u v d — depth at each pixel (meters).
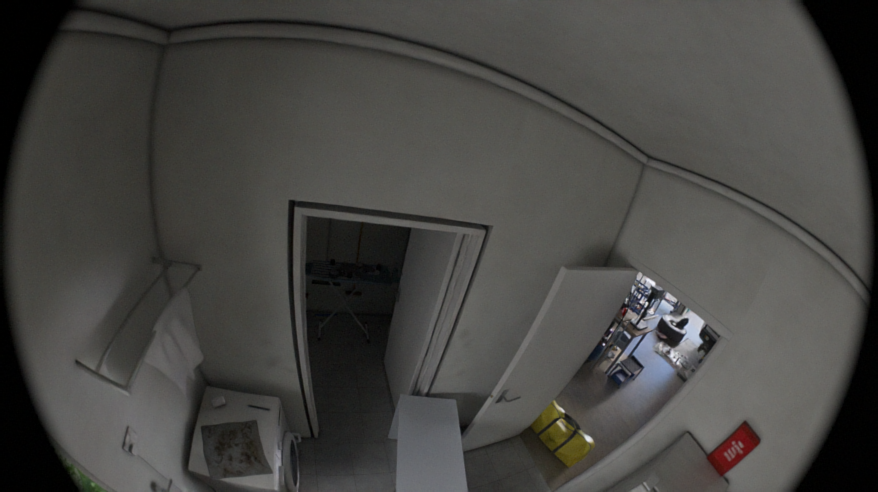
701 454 0.597
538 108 1.050
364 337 3.022
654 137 0.889
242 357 1.168
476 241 1.271
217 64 0.606
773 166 0.315
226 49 0.593
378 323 3.319
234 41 0.591
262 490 0.724
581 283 1.230
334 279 2.479
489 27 0.533
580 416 2.432
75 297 0.234
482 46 0.686
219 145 0.746
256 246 0.961
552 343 1.406
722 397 0.671
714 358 0.806
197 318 0.989
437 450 1.296
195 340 0.758
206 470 0.617
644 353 3.753
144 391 0.520
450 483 1.095
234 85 0.672
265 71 0.694
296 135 0.838
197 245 0.862
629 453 1.091
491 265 1.354
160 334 0.501
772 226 0.571
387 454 1.761
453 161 1.058
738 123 0.319
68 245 0.215
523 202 1.243
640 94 0.560
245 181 0.841
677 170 1.128
